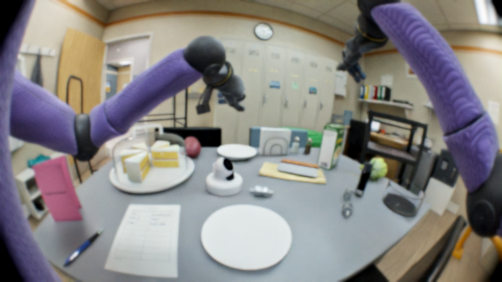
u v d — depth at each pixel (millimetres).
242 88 365
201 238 259
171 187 414
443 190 959
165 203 340
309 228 307
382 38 169
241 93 363
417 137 1689
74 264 79
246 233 286
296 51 1969
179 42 1889
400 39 104
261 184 495
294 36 2254
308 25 2241
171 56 193
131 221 247
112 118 186
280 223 313
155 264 173
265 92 2034
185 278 166
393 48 1901
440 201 969
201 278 174
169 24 1752
